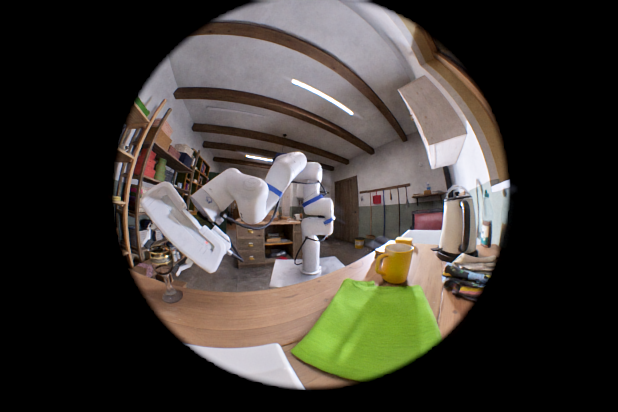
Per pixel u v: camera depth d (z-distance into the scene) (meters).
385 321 0.073
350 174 3.454
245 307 0.113
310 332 0.076
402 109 1.214
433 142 0.388
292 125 2.010
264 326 0.083
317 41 0.493
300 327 0.092
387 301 0.114
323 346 0.052
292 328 0.088
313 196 0.543
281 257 1.823
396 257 0.183
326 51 0.613
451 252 0.141
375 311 0.101
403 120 1.448
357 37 0.377
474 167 0.190
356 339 0.057
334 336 0.068
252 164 3.683
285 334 0.075
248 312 0.103
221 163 3.582
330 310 0.119
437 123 0.336
